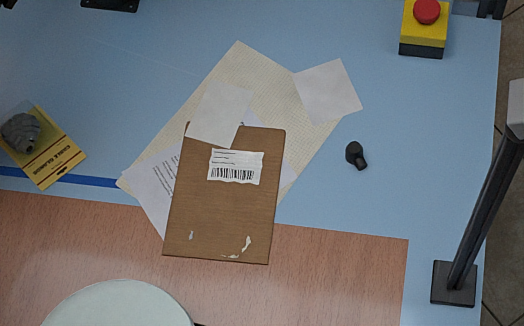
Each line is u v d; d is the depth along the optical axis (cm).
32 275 109.6
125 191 114.2
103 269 110.0
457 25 124.9
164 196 113.9
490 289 187.8
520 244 191.9
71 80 120.9
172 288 109.1
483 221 86.4
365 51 123.1
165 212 113.0
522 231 193.2
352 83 121.0
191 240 111.1
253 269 110.1
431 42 118.7
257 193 113.8
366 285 109.4
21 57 122.3
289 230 112.2
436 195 114.4
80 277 109.6
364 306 108.3
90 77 121.1
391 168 115.9
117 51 122.8
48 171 115.1
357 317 107.8
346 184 115.0
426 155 116.7
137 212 113.1
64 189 114.4
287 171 115.5
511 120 63.6
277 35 124.0
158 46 123.2
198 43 123.4
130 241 111.5
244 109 119.0
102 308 100.9
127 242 111.5
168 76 121.3
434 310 108.3
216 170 115.2
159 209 113.1
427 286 109.5
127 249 111.1
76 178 115.0
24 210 113.1
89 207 113.3
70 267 110.1
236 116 118.5
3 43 123.2
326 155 116.6
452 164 116.2
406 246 111.5
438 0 126.6
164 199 113.8
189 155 116.0
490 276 189.0
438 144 117.4
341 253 111.1
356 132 118.0
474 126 118.5
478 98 120.2
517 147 69.9
